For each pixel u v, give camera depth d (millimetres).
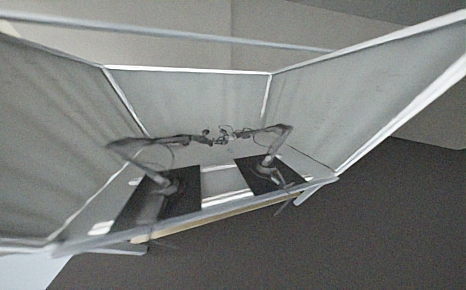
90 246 388
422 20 1209
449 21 329
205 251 811
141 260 771
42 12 712
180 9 790
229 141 1249
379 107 514
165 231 784
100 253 808
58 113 507
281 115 1152
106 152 708
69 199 482
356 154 602
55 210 440
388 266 729
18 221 353
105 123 745
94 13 759
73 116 574
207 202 508
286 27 1051
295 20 1033
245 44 501
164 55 929
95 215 488
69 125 539
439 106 2264
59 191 460
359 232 909
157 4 753
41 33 762
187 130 1358
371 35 1281
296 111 958
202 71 963
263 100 1349
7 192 346
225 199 524
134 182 642
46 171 437
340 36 1212
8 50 407
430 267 722
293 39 1128
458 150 2163
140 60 915
